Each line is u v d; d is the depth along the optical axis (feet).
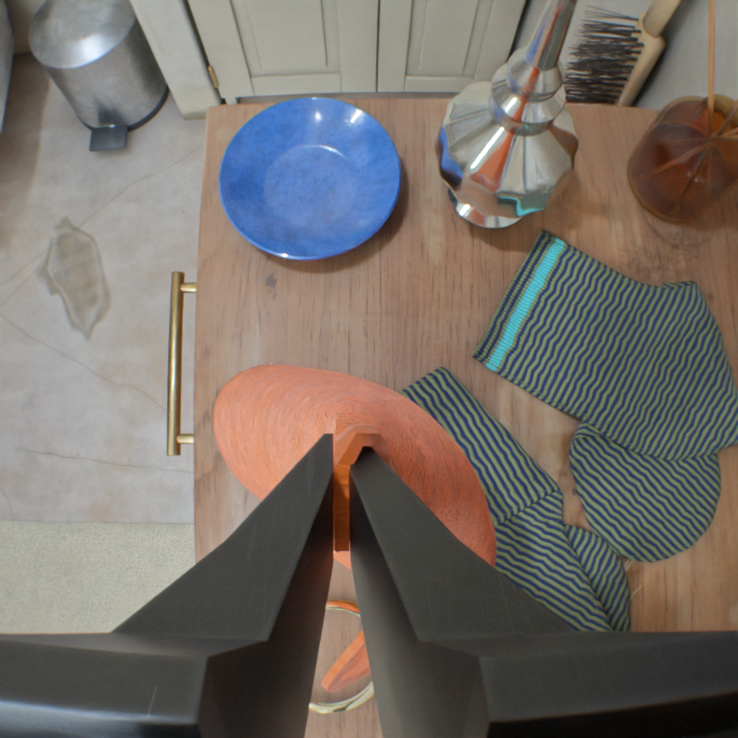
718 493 1.328
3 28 3.779
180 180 4.356
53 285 4.243
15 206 4.334
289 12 3.358
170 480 4.058
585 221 1.424
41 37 3.568
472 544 0.739
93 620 3.897
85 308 4.221
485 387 1.368
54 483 4.047
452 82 4.058
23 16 4.112
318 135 1.421
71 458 4.073
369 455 0.378
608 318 1.375
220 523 1.324
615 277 1.390
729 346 1.384
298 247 1.352
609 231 1.421
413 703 0.246
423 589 0.261
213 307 1.391
